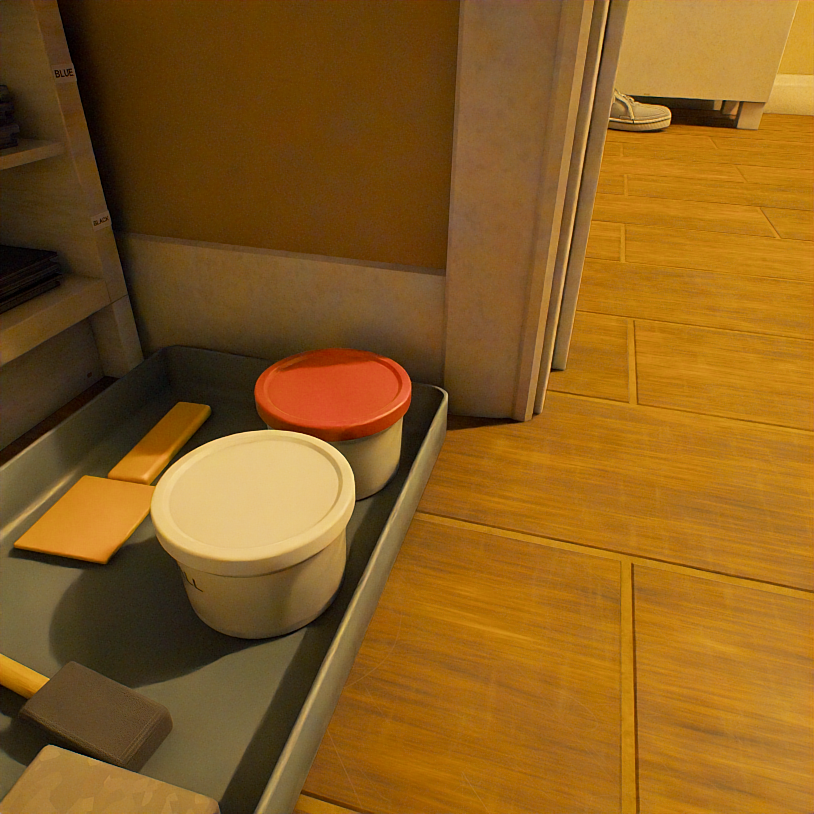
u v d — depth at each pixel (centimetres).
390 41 32.9
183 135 38.8
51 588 28.8
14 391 38.2
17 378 38.2
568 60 30.3
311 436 29.7
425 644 27.1
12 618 27.4
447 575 30.3
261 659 25.9
